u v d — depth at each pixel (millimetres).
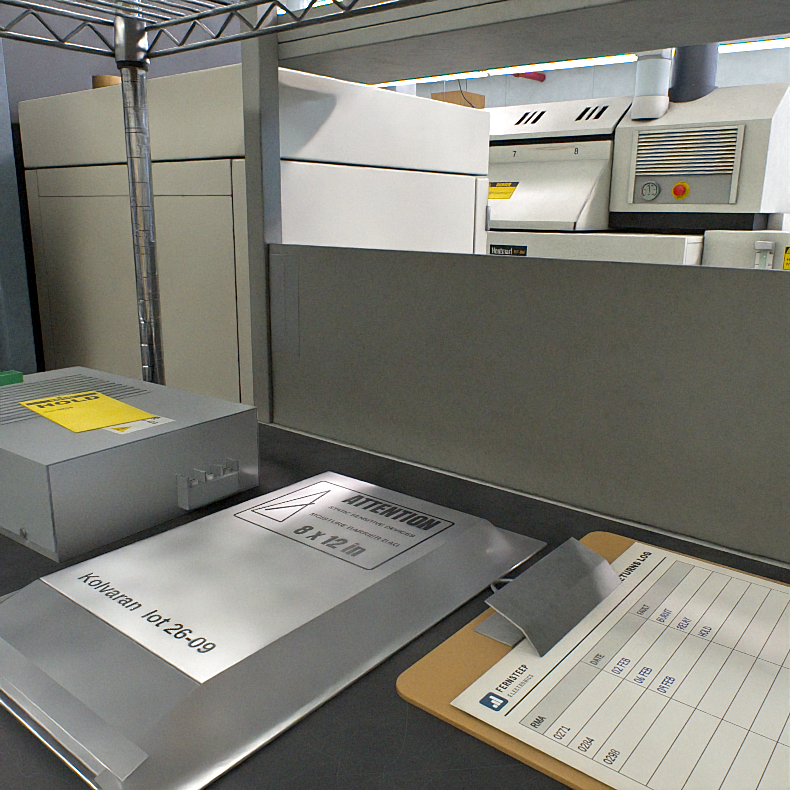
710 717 320
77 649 343
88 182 1144
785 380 540
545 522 529
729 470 577
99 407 569
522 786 285
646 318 597
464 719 317
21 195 1303
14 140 1280
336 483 542
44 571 448
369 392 804
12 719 318
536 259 649
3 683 331
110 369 1204
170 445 515
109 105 1072
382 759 298
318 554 430
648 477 620
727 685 342
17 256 1093
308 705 326
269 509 493
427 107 1145
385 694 338
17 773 288
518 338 675
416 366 756
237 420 563
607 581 428
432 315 731
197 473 532
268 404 906
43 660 340
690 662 359
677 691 337
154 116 1010
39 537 464
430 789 283
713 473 585
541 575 408
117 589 387
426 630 388
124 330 1156
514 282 667
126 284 1129
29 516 467
